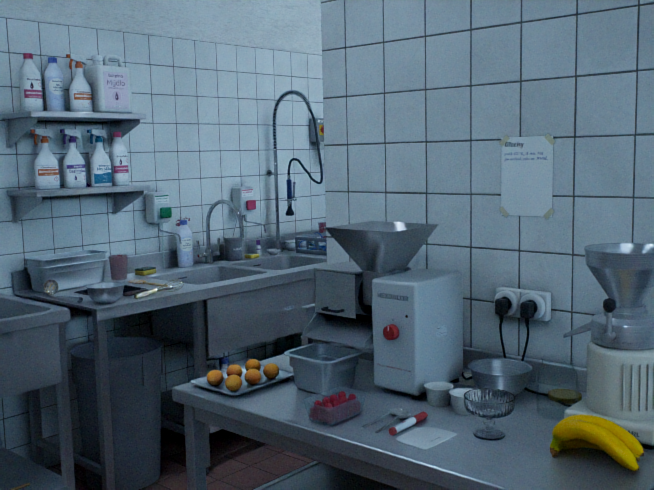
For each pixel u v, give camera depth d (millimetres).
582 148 1930
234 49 4409
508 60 2038
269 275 3791
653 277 1604
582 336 1983
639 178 1845
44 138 3411
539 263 2041
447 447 1629
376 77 2333
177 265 4182
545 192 2006
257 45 4547
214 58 4304
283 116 4736
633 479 1456
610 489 1415
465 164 2158
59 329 2960
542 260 2034
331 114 2468
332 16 2423
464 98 2139
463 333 2222
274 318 3815
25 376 2853
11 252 3500
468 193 2162
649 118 1815
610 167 1888
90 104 3576
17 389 2833
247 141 4528
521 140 2036
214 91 4319
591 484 1438
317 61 4933
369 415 1836
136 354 3687
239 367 2140
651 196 1831
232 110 4426
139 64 3943
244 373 2206
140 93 3959
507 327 2125
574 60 1920
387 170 2342
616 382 1630
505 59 2044
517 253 2080
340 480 2208
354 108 2403
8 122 3442
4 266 3480
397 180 2321
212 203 4359
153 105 4021
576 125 1934
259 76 4567
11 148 3470
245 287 3640
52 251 3649
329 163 2496
